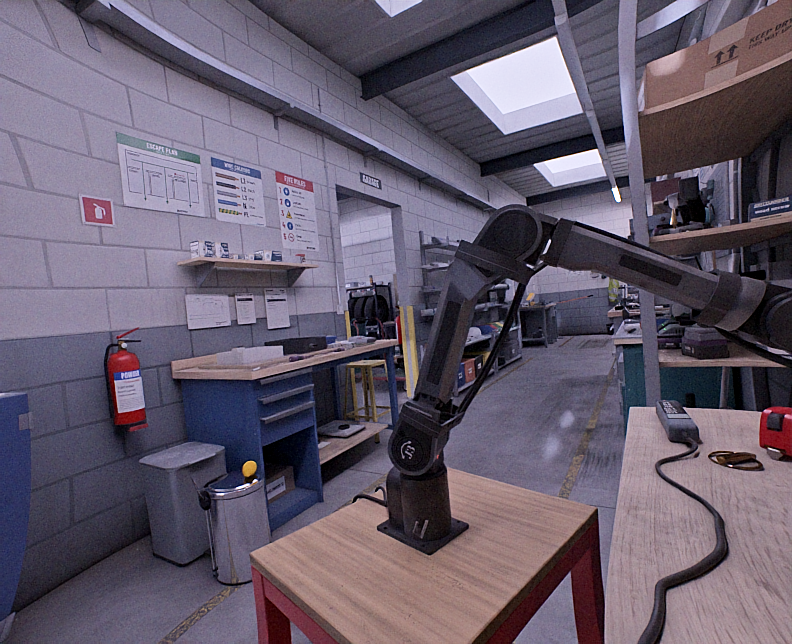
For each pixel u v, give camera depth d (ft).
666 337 4.574
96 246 6.851
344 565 1.601
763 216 3.473
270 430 7.039
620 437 9.918
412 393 16.186
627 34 3.711
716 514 1.431
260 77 10.192
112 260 7.053
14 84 6.395
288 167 10.850
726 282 1.297
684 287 1.341
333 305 12.024
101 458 6.715
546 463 8.852
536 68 16.109
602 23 12.286
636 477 1.783
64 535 6.361
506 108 19.460
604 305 32.689
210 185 8.831
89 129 6.919
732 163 6.598
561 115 18.688
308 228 11.322
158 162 7.841
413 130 17.147
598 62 14.259
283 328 10.323
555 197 32.273
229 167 9.253
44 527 6.205
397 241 16.034
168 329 7.849
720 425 2.310
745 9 6.959
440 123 18.209
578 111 18.308
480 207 23.756
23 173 6.243
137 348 7.327
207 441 7.557
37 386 6.125
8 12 6.585
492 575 1.457
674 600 1.101
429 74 12.890
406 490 1.719
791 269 4.532
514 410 13.207
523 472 8.512
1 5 6.563
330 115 12.497
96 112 7.032
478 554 1.593
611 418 11.456
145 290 7.521
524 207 1.452
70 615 5.743
